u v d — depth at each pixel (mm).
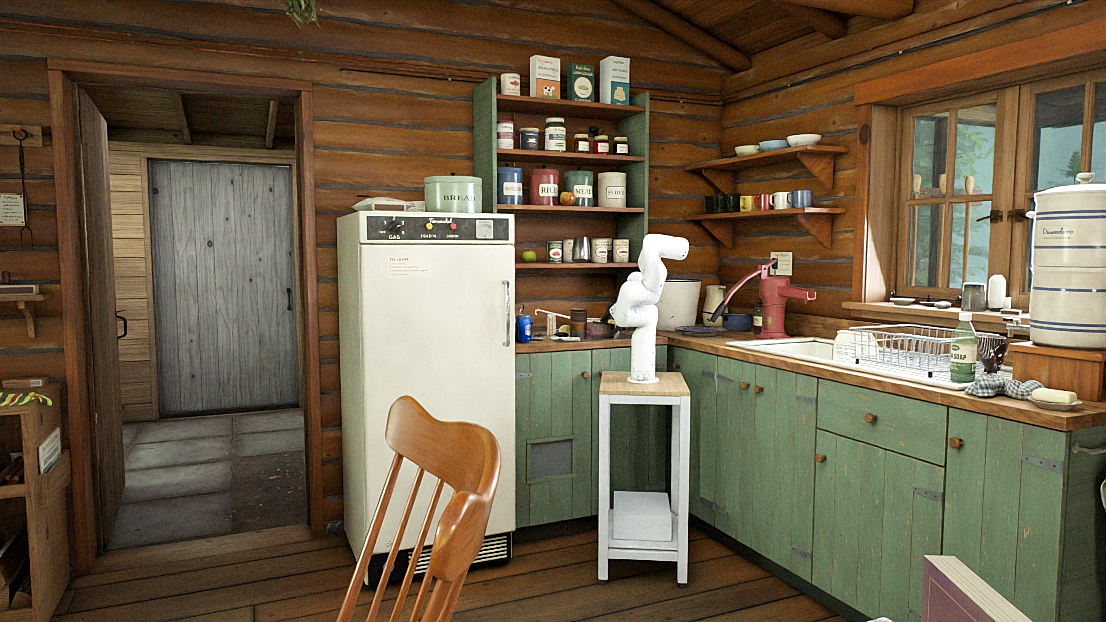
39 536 2415
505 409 2799
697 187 3864
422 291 2631
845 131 3120
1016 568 1876
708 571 2883
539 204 3297
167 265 5465
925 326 2585
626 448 3266
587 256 3358
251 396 5775
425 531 1107
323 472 3197
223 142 5471
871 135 2976
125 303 5270
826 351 3099
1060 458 1766
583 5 3516
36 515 2389
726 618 2517
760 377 2772
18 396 2416
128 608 2589
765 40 3588
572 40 3510
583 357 3142
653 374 2870
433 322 2657
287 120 5213
